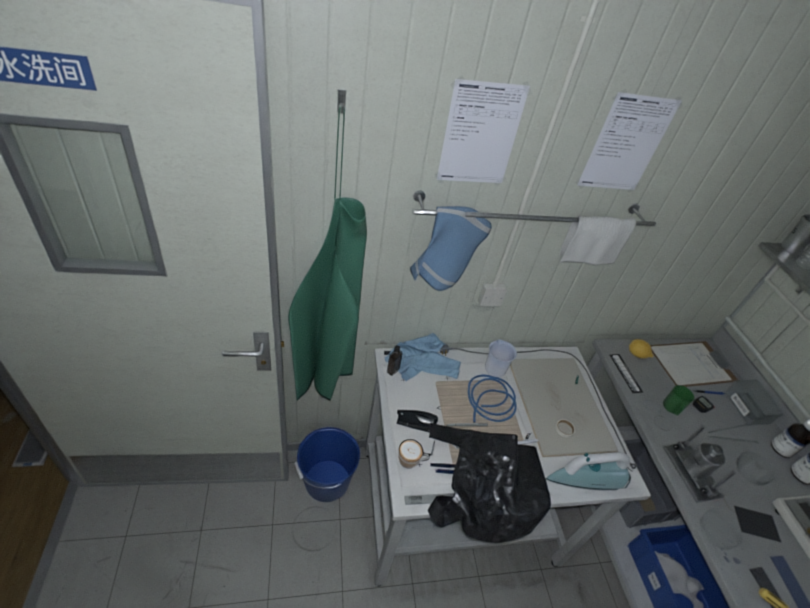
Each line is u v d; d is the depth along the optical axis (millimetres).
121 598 1894
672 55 1312
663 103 1406
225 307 1505
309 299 1658
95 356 1595
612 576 2239
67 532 2030
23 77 999
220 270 1402
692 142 1514
